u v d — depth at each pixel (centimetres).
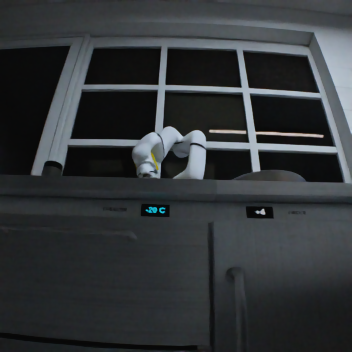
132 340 59.6
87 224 71.4
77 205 77.9
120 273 66.2
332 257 68.7
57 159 175.9
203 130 191.9
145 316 62.0
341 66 204.3
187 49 227.8
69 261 67.1
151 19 222.4
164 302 63.6
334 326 61.2
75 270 66.2
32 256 67.2
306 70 221.7
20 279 64.6
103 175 194.6
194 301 63.8
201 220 72.6
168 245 69.6
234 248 69.6
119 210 77.6
